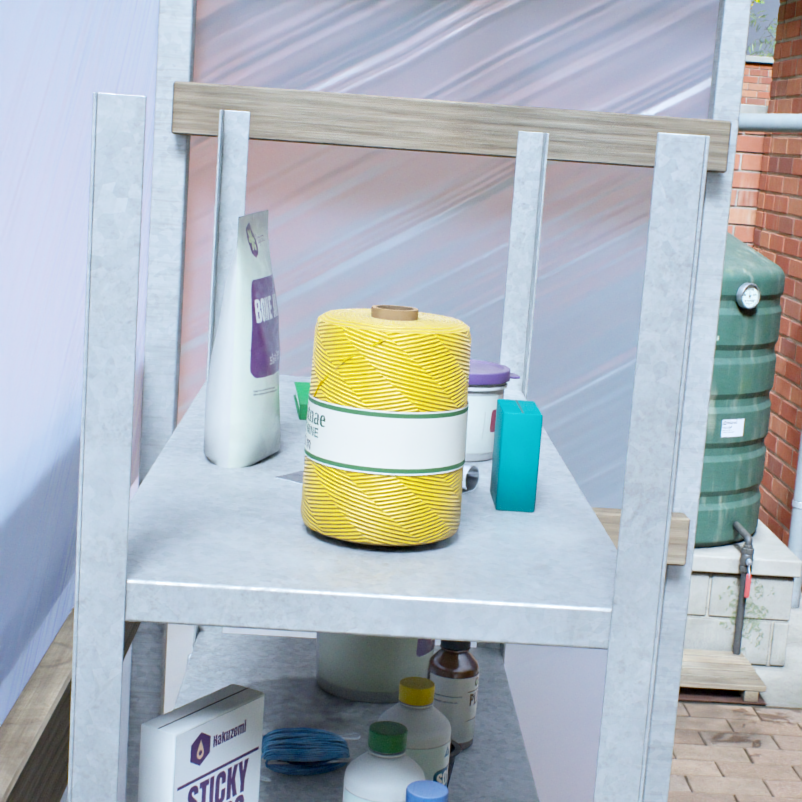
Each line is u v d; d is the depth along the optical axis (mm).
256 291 1448
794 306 6401
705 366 2321
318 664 1892
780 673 5069
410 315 1211
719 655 5020
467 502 1384
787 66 6741
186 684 1871
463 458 1227
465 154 2222
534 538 1275
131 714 2386
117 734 1099
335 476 1192
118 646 1088
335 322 1188
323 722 1782
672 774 4190
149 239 2265
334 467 1191
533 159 1977
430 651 1883
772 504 6529
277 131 2207
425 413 1179
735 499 5150
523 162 1978
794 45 6660
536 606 1095
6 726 1316
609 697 1104
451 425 1198
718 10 2269
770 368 5177
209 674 1910
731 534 5154
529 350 1985
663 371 1065
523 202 1986
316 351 1208
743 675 4842
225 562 1142
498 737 1774
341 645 1846
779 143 6789
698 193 1045
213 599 1088
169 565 1125
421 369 1172
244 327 1434
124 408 1060
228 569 1125
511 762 1705
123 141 1029
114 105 1025
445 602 1092
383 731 1342
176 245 2266
